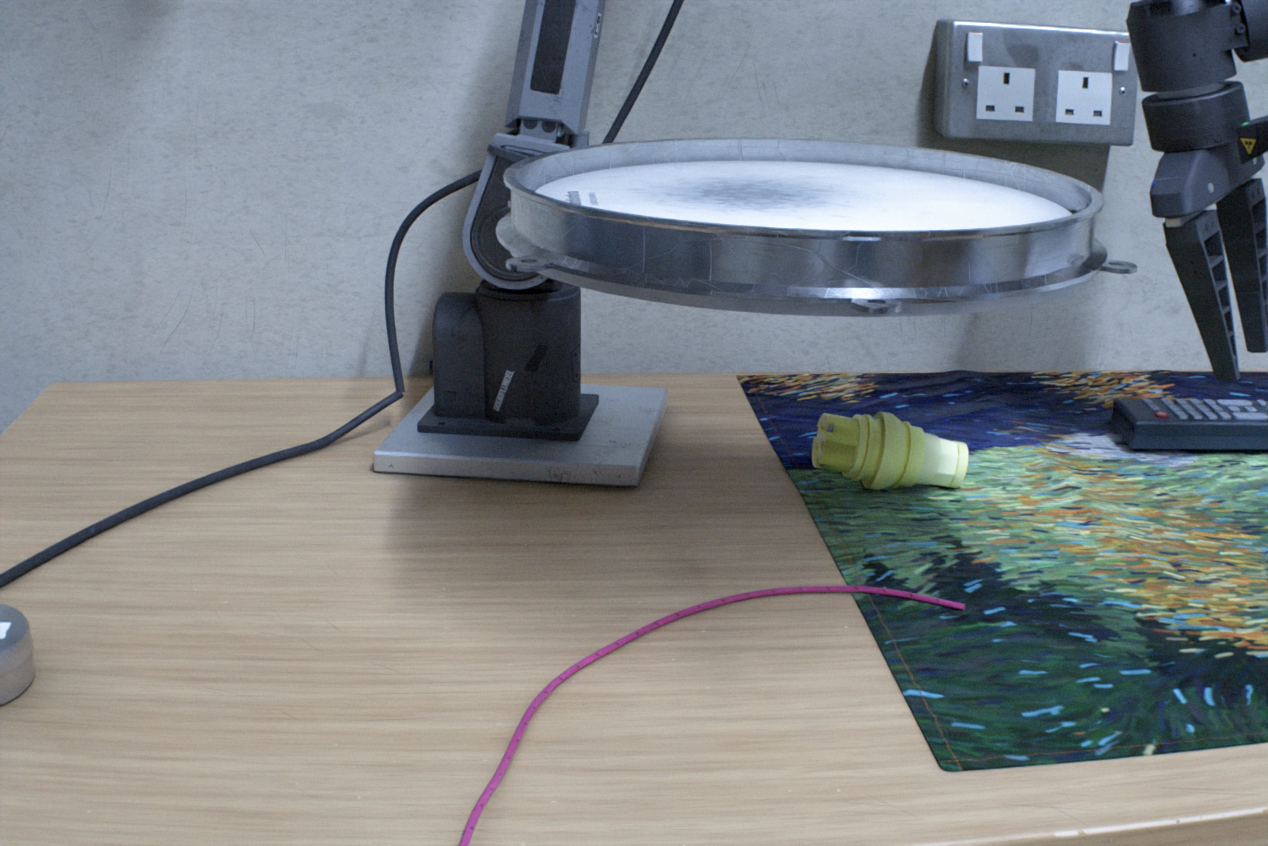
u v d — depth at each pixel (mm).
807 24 1014
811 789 539
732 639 660
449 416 899
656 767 554
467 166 1025
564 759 558
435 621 671
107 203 1008
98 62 975
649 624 666
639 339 1077
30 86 975
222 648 637
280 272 1037
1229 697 599
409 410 971
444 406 897
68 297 1027
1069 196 681
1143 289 1099
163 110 991
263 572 718
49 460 865
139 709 581
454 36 995
